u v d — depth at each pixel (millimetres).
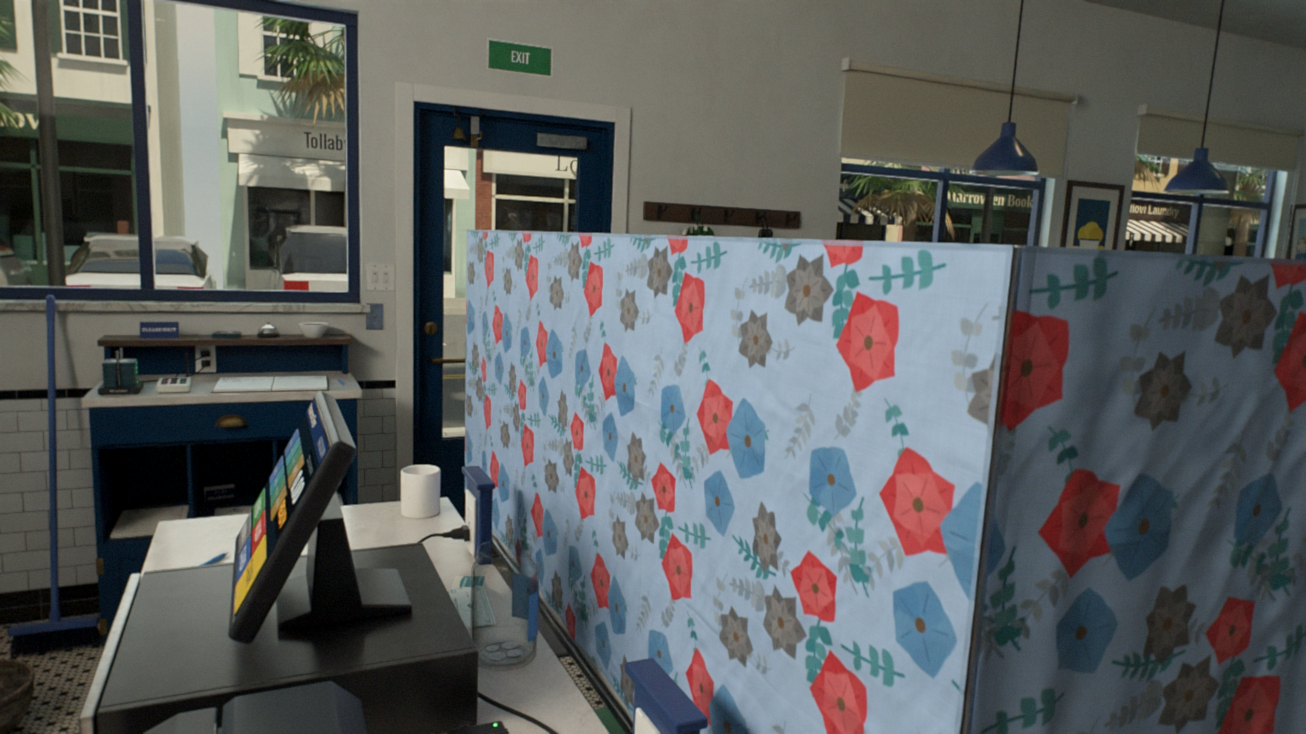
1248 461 714
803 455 799
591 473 1330
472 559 1645
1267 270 684
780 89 4314
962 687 627
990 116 4883
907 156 4684
